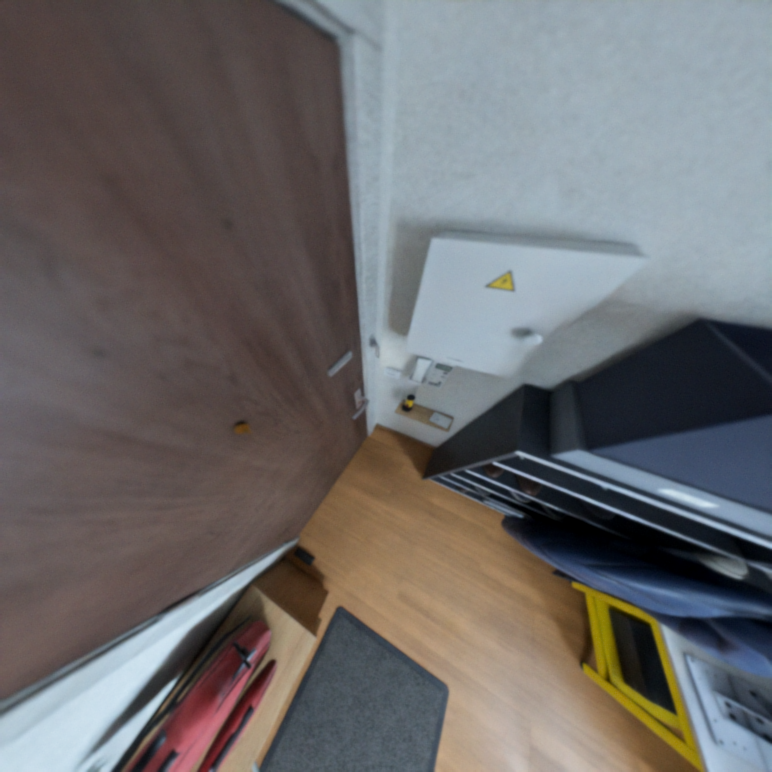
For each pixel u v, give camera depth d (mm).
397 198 433
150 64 139
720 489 363
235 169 202
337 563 1192
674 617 609
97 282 163
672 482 388
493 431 729
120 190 152
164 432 265
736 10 198
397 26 274
